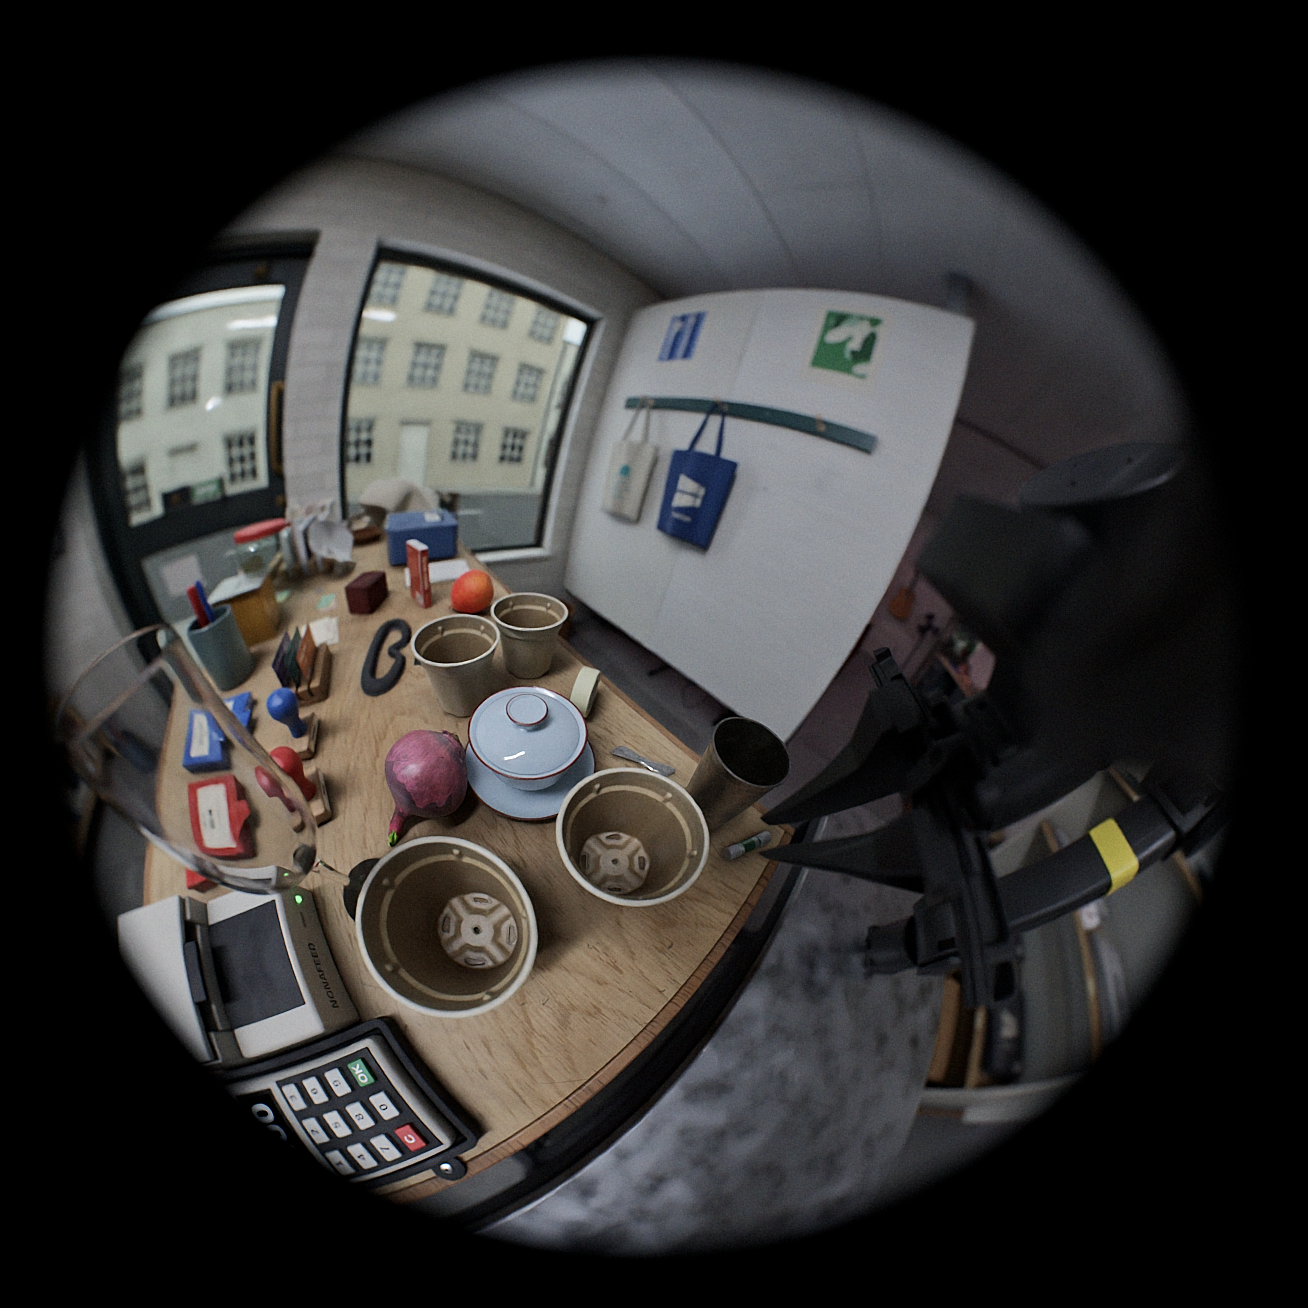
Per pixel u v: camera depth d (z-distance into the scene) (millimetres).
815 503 842
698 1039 105
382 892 78
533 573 1723
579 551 1745
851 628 890
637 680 1874
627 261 615
